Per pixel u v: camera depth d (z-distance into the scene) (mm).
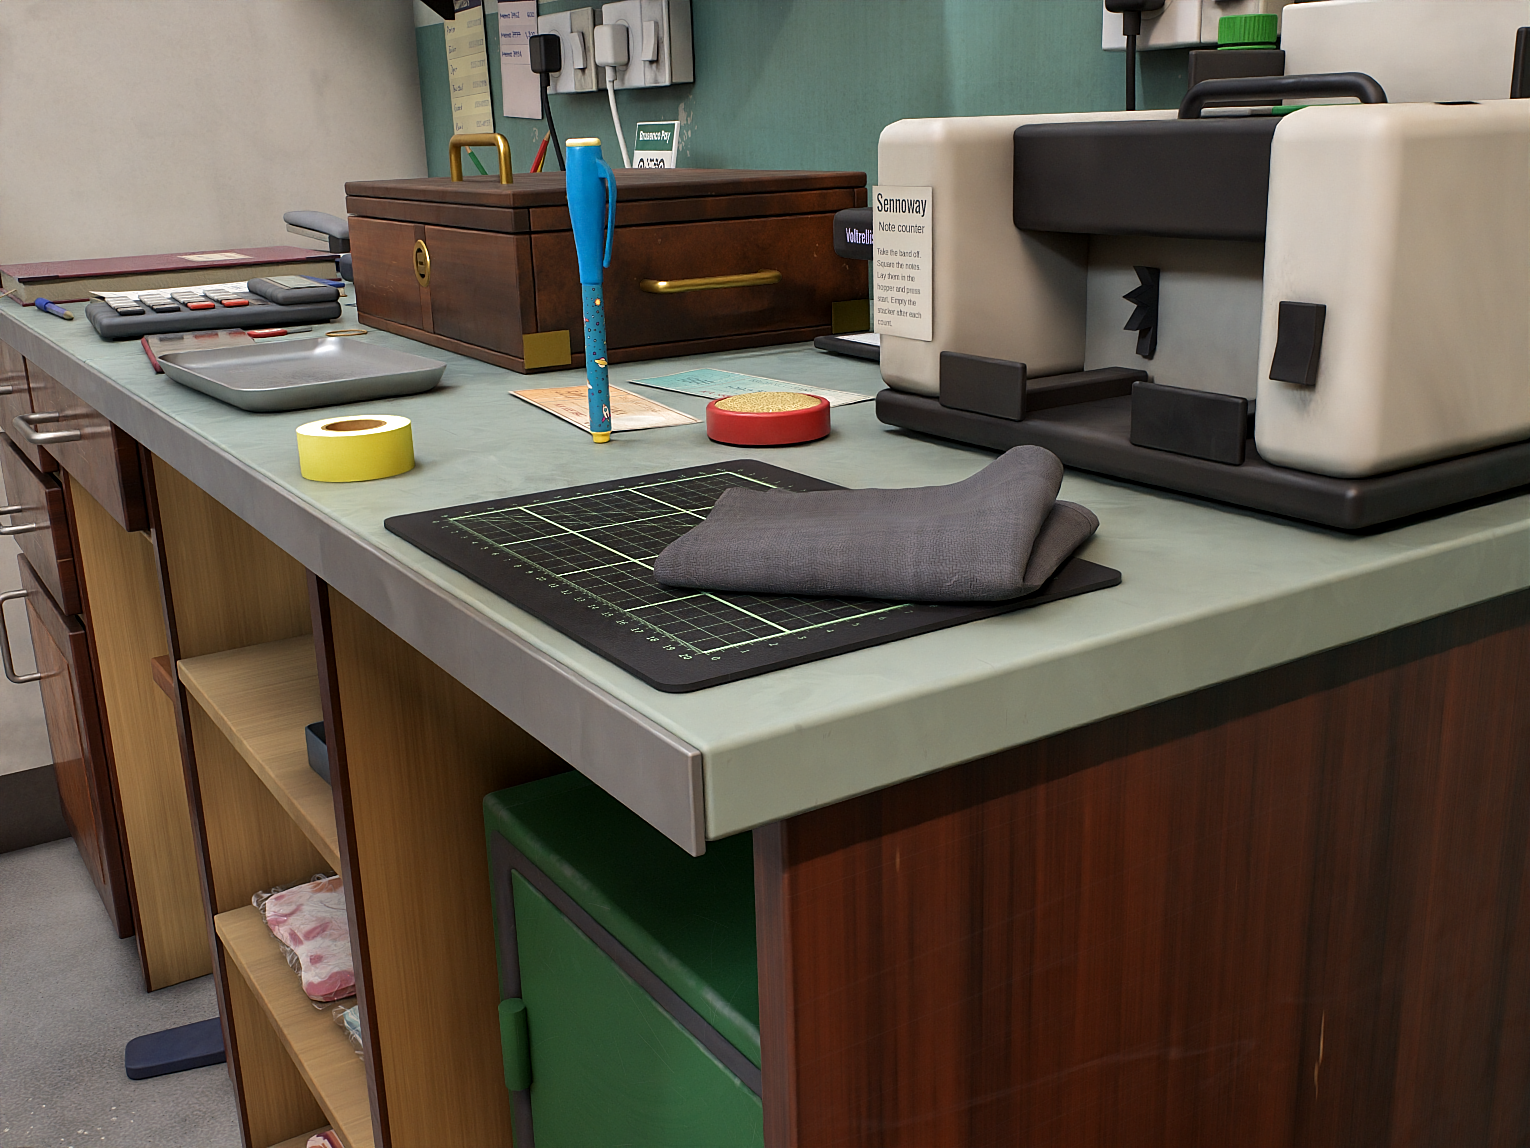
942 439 743
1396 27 736
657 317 1019
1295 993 569
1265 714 523
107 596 1589
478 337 1039
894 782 424
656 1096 713
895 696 418
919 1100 473
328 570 639
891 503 538
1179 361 714
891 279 731
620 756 420
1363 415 533
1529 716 615
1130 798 494
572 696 442
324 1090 1010
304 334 1219
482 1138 916
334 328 1251
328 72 2057
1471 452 578
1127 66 972
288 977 1148
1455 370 552
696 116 1521
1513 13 688
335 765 818
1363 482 542
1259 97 678
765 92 1411
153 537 1164
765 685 427
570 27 1644
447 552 562
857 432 766
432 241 1085
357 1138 961
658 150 1442
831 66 1319
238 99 2004
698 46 1495
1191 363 709
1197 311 700
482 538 580
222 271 1594
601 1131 782
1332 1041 590
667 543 564
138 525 1166
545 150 1762
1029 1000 490
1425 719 575
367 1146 953
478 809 865
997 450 715
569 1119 820
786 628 465
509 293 977
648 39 1496
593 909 733
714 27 1465
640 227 999
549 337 982
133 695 1625
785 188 1047
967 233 707
